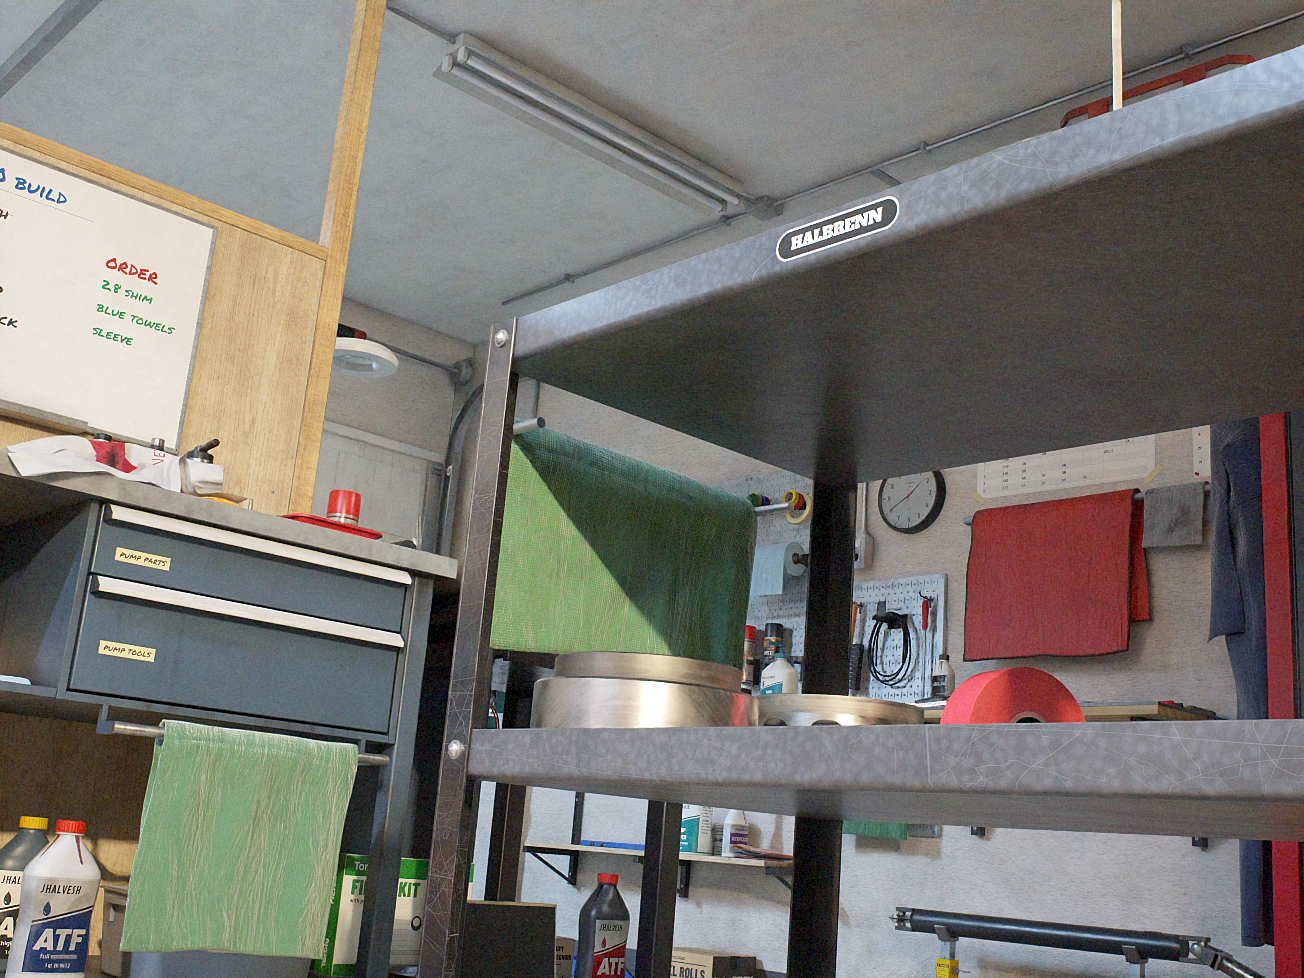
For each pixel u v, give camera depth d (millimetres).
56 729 2401
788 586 4855
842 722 1130
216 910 1906
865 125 4445
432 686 3098
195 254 2686
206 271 2698
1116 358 1006
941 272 887
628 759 910
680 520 1326
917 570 4488
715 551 1357
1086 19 3796
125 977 2036
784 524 4937
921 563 4483
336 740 2269
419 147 4829
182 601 1990
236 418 2717
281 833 1996
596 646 1234
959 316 955
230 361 2724
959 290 912
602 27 4029
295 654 2130
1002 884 4003
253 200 5348
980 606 4162
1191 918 3582
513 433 1193
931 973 4104
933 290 916
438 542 6367
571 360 1106
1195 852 3615
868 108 4344
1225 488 3358
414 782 3033
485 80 4234
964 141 4491
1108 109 3830
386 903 2183
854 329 994
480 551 1081
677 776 874
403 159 4925
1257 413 1096
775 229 925
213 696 2029
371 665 2219
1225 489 3357
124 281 2579
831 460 1320
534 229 5407
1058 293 904
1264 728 615
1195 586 3787
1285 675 3090
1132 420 1137
